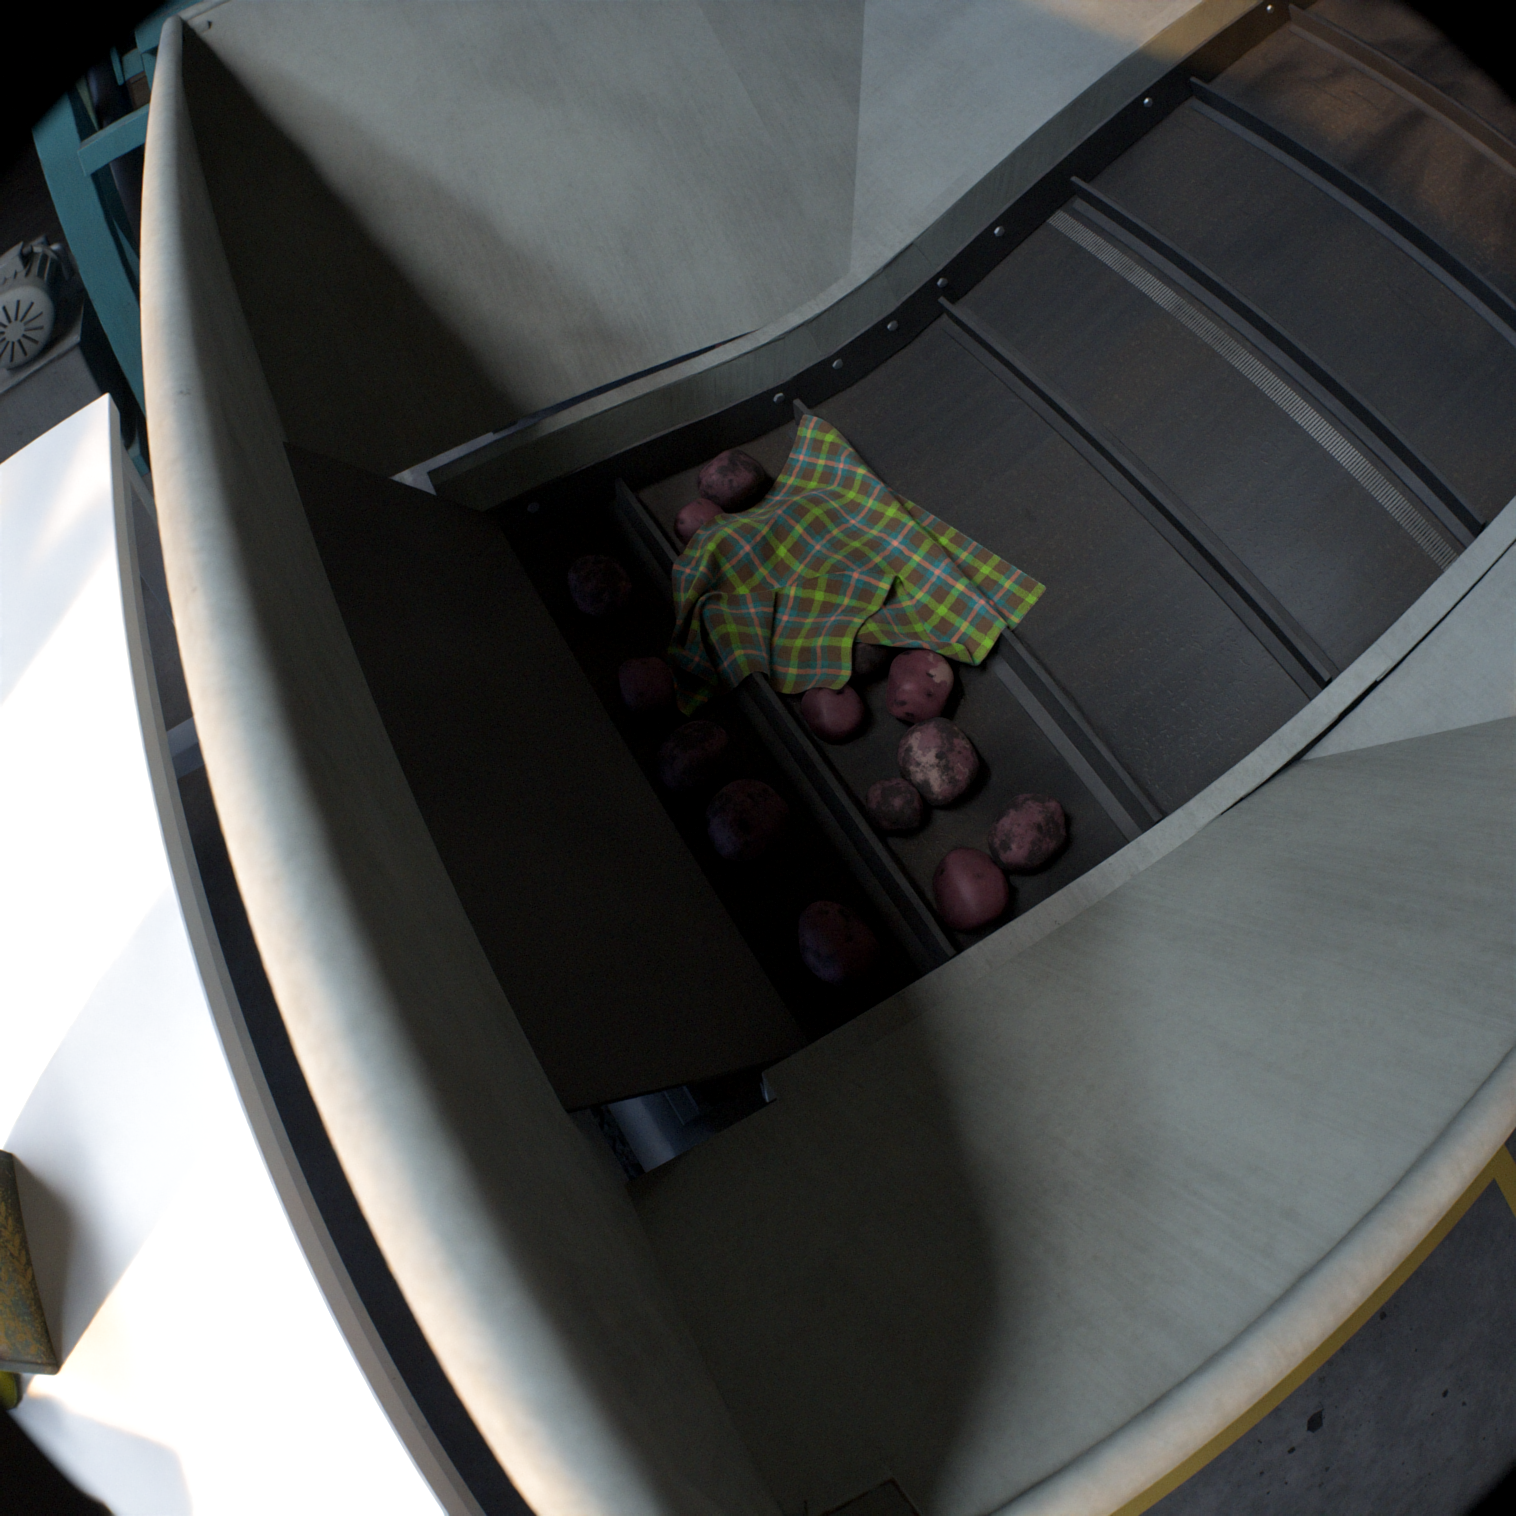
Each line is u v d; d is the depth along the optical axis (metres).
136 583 0.707
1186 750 0.980
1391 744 0.775
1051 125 0.991
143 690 0.601
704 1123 0.849
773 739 1.016
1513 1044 0.392
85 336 1.431
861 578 1.045
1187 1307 0.365
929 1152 0.567
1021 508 1.110
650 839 0.857
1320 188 0.927
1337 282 0.926
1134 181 1.066
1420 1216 0.332
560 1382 0.161
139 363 1.372
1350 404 0.900
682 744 0.964
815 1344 0.445
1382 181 0.883
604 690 1.053
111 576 0.628
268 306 0.913
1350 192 0.891
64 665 0.589
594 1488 0.149
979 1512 0.306
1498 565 0.724
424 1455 0.390
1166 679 1.006
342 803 0.332
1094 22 0.948
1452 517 0.851
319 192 0.907
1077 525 1.080
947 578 1.050
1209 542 0.960
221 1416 0.370
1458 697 0.739
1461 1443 0.885
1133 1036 0.583
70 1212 0.413
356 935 0.205
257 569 0.265
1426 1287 1.021
